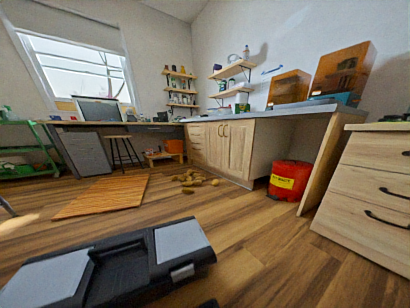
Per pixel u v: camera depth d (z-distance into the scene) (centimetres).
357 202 57.7
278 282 53.6
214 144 147.7
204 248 44.9
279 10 116.3
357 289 51.3
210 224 85.6
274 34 124.2
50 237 75.5
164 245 46.5
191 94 246.6
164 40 198.3
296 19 109.1
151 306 46.4
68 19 145.8
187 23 205.3
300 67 115.9
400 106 82.5
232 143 124.9
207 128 149.5
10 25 130.4
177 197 118.4
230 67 148.5
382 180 50.3
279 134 122.6
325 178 93.3
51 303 30.9
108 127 195.1
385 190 48.8
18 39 135.3
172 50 207.9
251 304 47.0
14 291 33.5
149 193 125.5
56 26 143.2
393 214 50.5
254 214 95.4
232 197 118.5
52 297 32.4
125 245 40.6
